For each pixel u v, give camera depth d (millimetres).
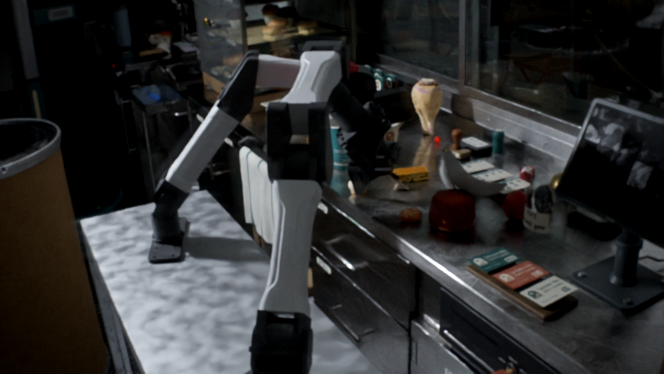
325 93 1091
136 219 1611
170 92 2765
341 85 1231
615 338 990
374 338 1536
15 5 2736
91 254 1549
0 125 2243
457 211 1321
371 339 1552
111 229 1566
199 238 1507
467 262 1230
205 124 1384
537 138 1627
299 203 991
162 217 1434
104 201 3241
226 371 1074
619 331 1006
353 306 1599
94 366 2311
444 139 1837
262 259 1409
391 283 1403
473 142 1760
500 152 1676
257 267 1380
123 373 1779
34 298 2034
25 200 1942
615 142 1069
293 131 1046
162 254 1424
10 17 2783
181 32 3533
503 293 1125
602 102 1110
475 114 1824
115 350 1737
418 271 1384
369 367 1070
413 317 1379
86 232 1556
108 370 2414
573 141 1524
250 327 1186
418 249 1284
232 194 2269
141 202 3421
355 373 1058
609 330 1010
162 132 3070
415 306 1371
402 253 1333
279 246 978
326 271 1697
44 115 2954
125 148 3511
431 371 1334
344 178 1617
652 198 991
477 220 1384
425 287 1327
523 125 1666
